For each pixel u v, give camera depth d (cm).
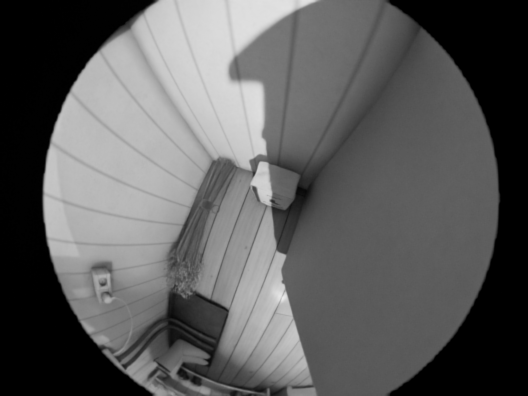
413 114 5.6
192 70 16.8
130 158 22.1
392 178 9.3
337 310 9.6
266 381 29.5
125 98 11.2
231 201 66.7
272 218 64.9
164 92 22.7
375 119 13.3
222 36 9.1
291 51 11.7
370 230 11.0
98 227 12.8
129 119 16.3
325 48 9.3
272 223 64.3
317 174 49.3
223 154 60.7
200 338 43.2
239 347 43.7
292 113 26.0
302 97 20.8
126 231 24.8
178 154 43.5
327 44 8.4
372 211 11.6
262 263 59.4
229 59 14.7
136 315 19.9
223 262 59.0
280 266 59.1
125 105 12.5
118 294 14.9
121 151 18.0
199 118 36.1
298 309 18.1
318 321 11.1
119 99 9.6
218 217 64.5
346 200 18.9
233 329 48.2
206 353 37.2
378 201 11.0
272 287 56.3
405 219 6.6
